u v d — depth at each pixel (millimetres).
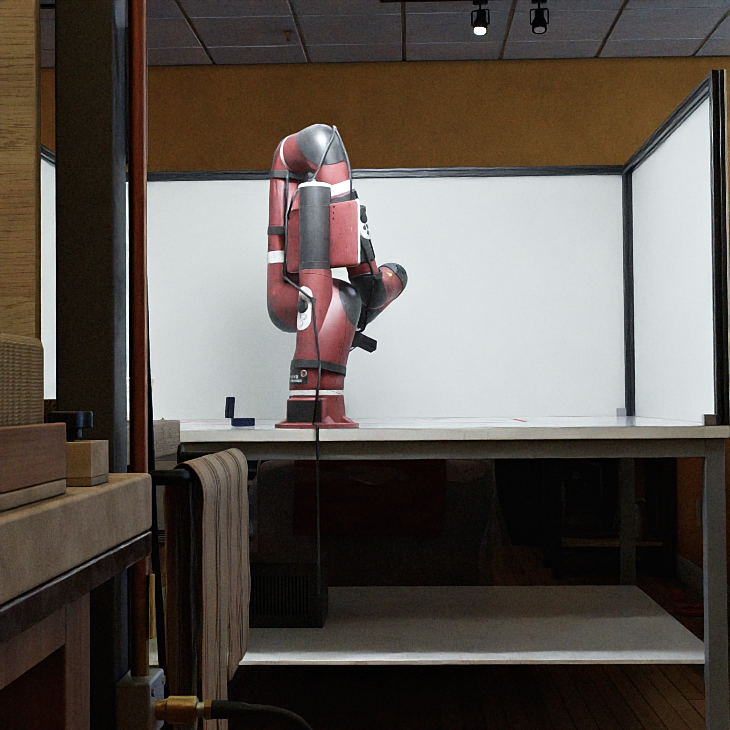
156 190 4406
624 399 4338
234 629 1529
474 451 3064
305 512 4481
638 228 4217
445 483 4492
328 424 3085
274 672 4055
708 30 7527
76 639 936
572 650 3197
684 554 5870
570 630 3466
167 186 4405
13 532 664
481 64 8145
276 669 4099
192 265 4396
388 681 3914
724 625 3035
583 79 8121
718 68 8094
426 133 8146
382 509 4476
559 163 8113
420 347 4364
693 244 3404
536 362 4351
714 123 3056
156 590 1278
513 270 4361
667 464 6036
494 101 8136
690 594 5540
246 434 3072
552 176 4365
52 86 8234
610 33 7597
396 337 4368
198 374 4386
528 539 7400
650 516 6404
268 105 8184
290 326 3317
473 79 8144
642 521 6065
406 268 4372
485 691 3771
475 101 8140
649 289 4034
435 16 7203
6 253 1047
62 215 1067
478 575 4487
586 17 7245
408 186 4379
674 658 3090
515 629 3488
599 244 4354
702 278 3303
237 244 4392
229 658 1476
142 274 1083
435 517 4485
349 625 3570
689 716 3460
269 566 3544
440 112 8146
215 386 4383
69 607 918
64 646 908
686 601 5304
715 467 3045
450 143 8139
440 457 3066
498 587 4245
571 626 3525
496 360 4355
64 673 908
